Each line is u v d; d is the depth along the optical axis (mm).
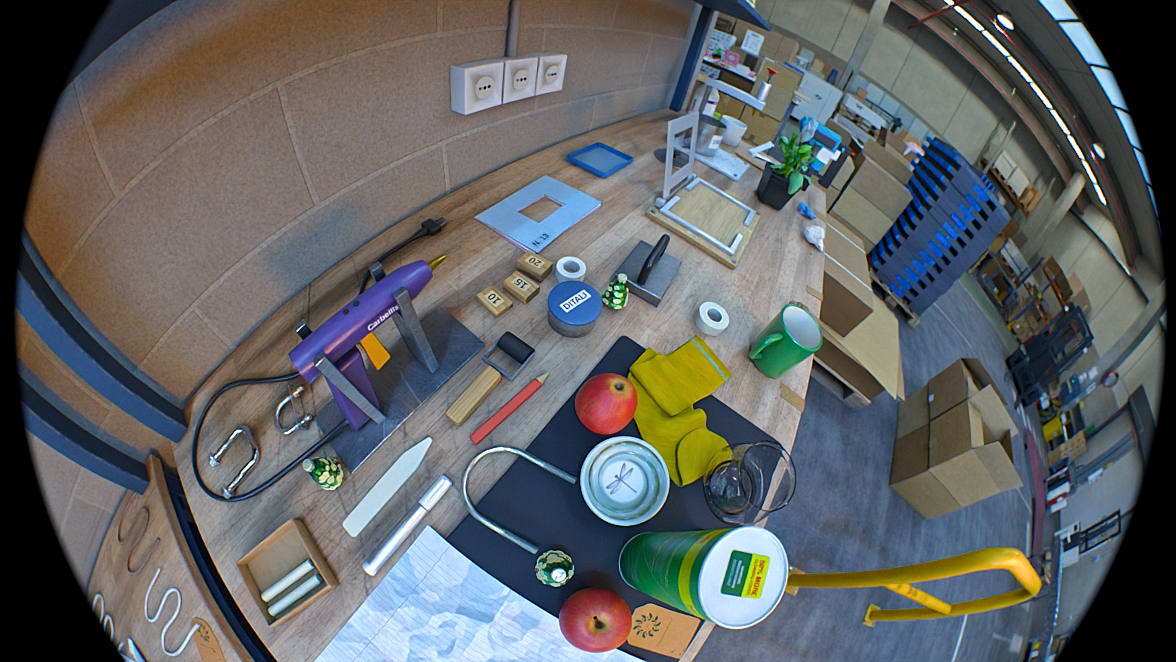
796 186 650
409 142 441
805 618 833
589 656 210
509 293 457
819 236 693
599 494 310
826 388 1577
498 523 282
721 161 875
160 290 162
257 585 150
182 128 115
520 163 671
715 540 156
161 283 161
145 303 140
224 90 141
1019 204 3830
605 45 653
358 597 197
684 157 840
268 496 221
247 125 196
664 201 622
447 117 472
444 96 436
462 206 553
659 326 470
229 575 136
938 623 613
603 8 547
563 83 647
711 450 358
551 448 340
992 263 4923
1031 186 3182
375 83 321
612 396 318
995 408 806
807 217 820
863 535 1076
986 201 1160
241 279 290
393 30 281
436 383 356
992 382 933
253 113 195
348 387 240
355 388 250
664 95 1104
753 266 604
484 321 423
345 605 186
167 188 129
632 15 633
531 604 236
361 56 273
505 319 430
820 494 1209
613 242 560
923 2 2782
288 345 334
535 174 651
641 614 244
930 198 1581
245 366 295
